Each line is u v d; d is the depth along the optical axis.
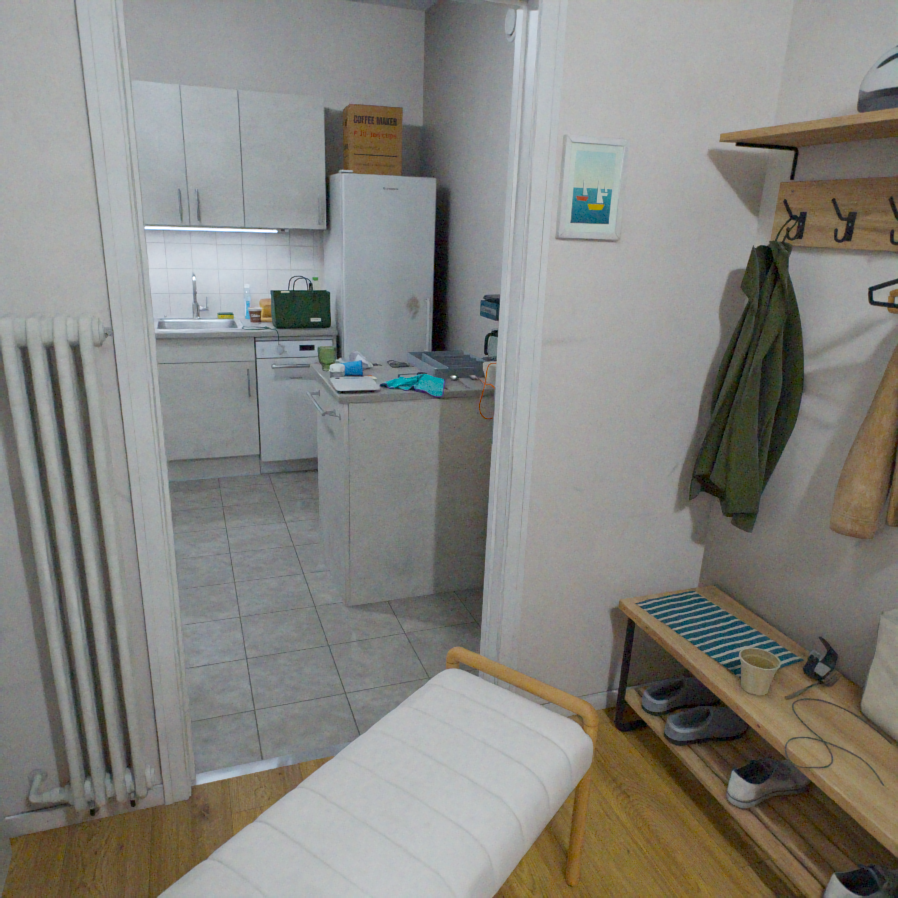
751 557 2.140
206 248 4.424
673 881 1.777
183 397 4.098
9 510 1.603
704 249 1.991
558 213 1.808
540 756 1.491
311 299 4.207
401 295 4.256
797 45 1.852
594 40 1.712
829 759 1.545
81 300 1.522
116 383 1.595
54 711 1.780
